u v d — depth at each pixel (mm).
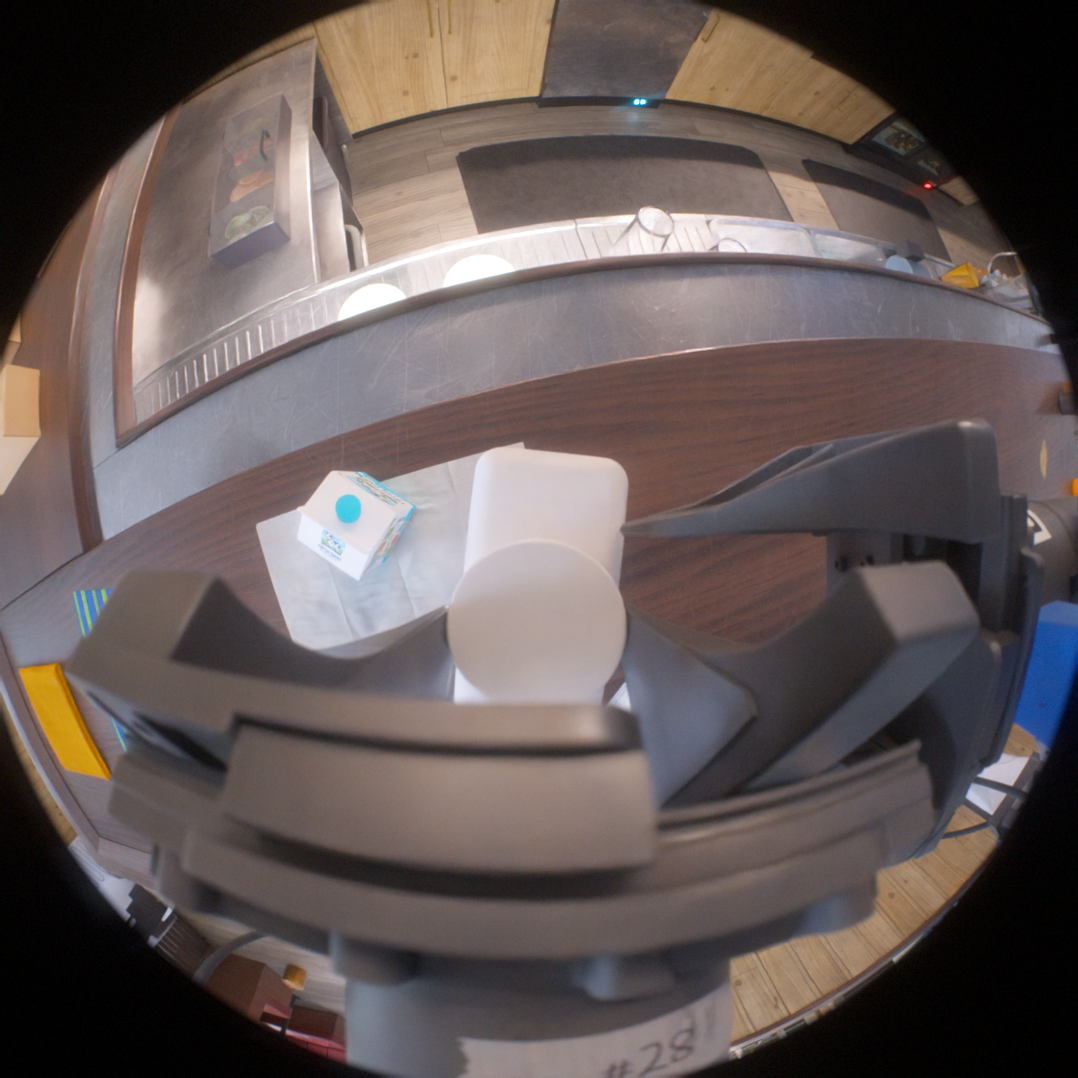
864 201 1387
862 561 105
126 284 337
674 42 747
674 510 149
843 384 408
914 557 94
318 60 581
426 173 1266
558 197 1323
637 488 404
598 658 130
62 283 282
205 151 519
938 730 59
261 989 1460
